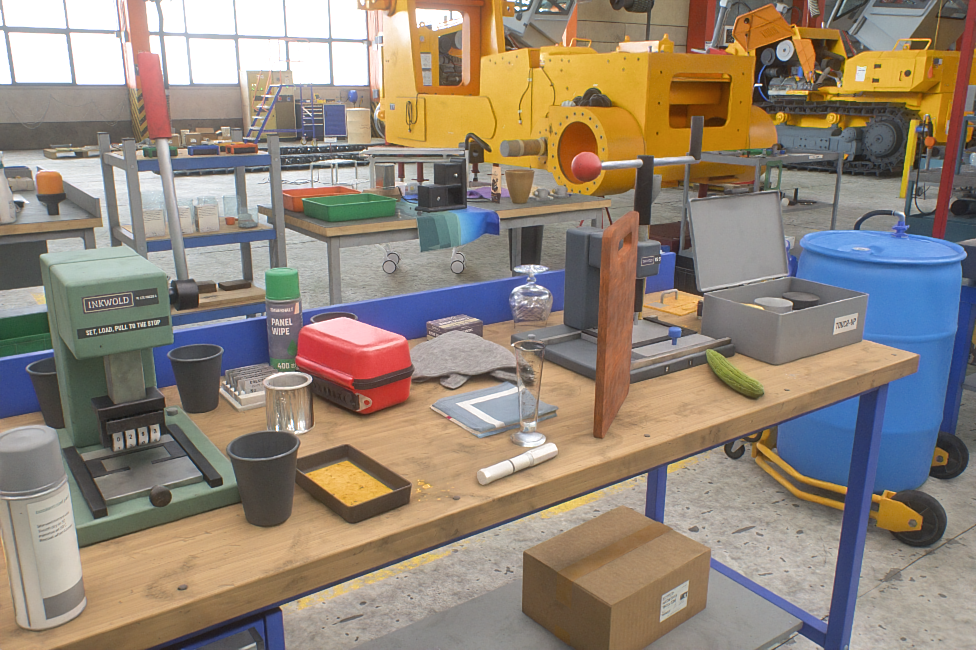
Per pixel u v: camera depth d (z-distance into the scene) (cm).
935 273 256.0
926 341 260.1
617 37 2608.5
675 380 155.5
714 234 180.2
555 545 198.6
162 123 111.5
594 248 169.6
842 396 157.1
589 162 147.4
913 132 1050.0
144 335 106.8
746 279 185.6
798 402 148.7
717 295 178.7
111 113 1825.6
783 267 192.8
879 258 255.7
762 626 196.2
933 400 268.7
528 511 115.3
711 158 592.5
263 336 159.2
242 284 387.5
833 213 627.1
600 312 123.1
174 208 113.4
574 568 189.0
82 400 116.7
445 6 921.6
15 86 1707.3
